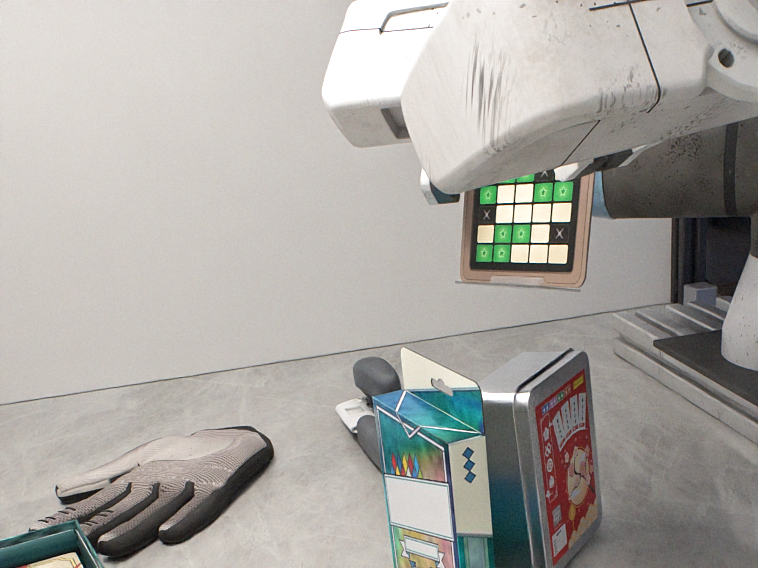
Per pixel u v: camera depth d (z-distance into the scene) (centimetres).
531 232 48.4
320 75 98.4
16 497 81.1
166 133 96.9
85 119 94.6
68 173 96.1
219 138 98.3
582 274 46.3
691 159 76.1
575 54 28.9
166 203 99.5
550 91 28.9
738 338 80.8
